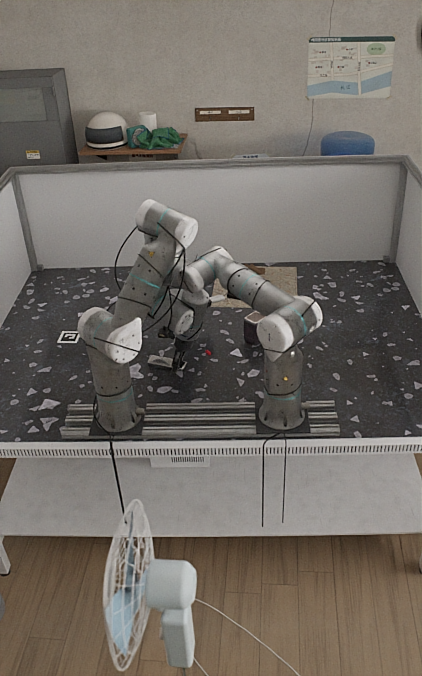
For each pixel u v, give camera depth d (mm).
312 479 2715
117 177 2941
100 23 3030
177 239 1883
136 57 3108
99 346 1907
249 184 2943
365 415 2183
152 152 3089
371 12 2894
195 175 2925
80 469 2824
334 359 2466
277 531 2490
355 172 2894
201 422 2174
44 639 2378
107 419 2110
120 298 1894
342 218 3027
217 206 3011
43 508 2639
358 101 3134
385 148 3257
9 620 2451
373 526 2486
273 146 3306
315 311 1956
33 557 2705
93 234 3113
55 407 2293
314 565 2614
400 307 2766
